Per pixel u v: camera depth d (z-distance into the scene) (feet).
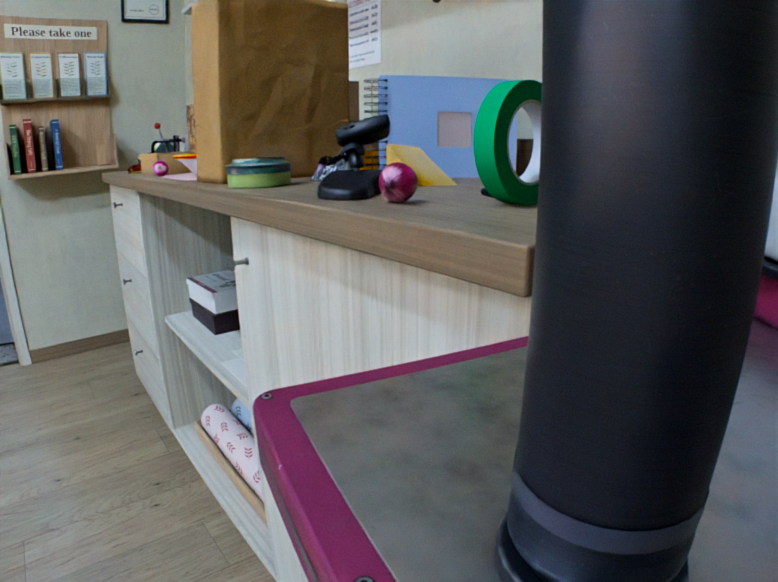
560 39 0.248
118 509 4.116
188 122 3.675
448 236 1.131
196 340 3.926
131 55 7.049
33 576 3.267
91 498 4.217
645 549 0.278
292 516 0.471
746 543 0.363
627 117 0.224
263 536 3.420
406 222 1.241
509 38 2.909
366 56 3.997
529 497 0.322
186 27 7.410
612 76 0.224
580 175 0.251
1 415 5.497
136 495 4.333
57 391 6.210
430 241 1.181
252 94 2.538
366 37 3.950
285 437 0.555
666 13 0.201
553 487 0.300
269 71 2.568
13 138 5.842
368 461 0.509
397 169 1.545
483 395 0.645
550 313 0.288
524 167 2.960
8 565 3.341
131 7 6.815
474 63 3.164
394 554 0.383
